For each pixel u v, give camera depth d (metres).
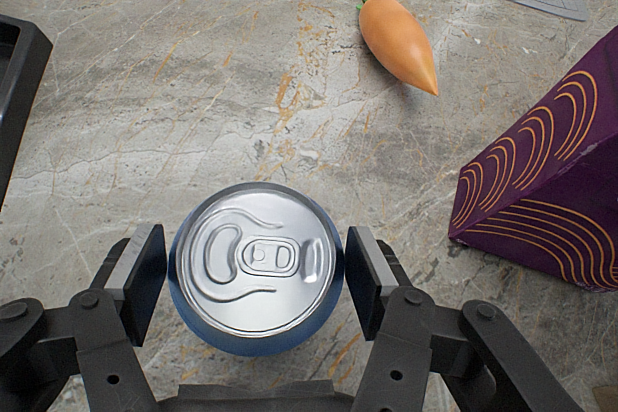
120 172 0.243
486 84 0.316
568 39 0.366
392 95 0.297
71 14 0.281
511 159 0.207
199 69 0.278
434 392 0.226
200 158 0.255
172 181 0.247
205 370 0.212
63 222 0.226
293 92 0.284
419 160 0.281
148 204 0.239
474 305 0.096
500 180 0.212
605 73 0.134
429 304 0.095
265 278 0.119
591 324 0.257
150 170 0.247
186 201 0.244
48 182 0.233
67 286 0.214
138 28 0.284
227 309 0.115
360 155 0.275
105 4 0.289
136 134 0.254
